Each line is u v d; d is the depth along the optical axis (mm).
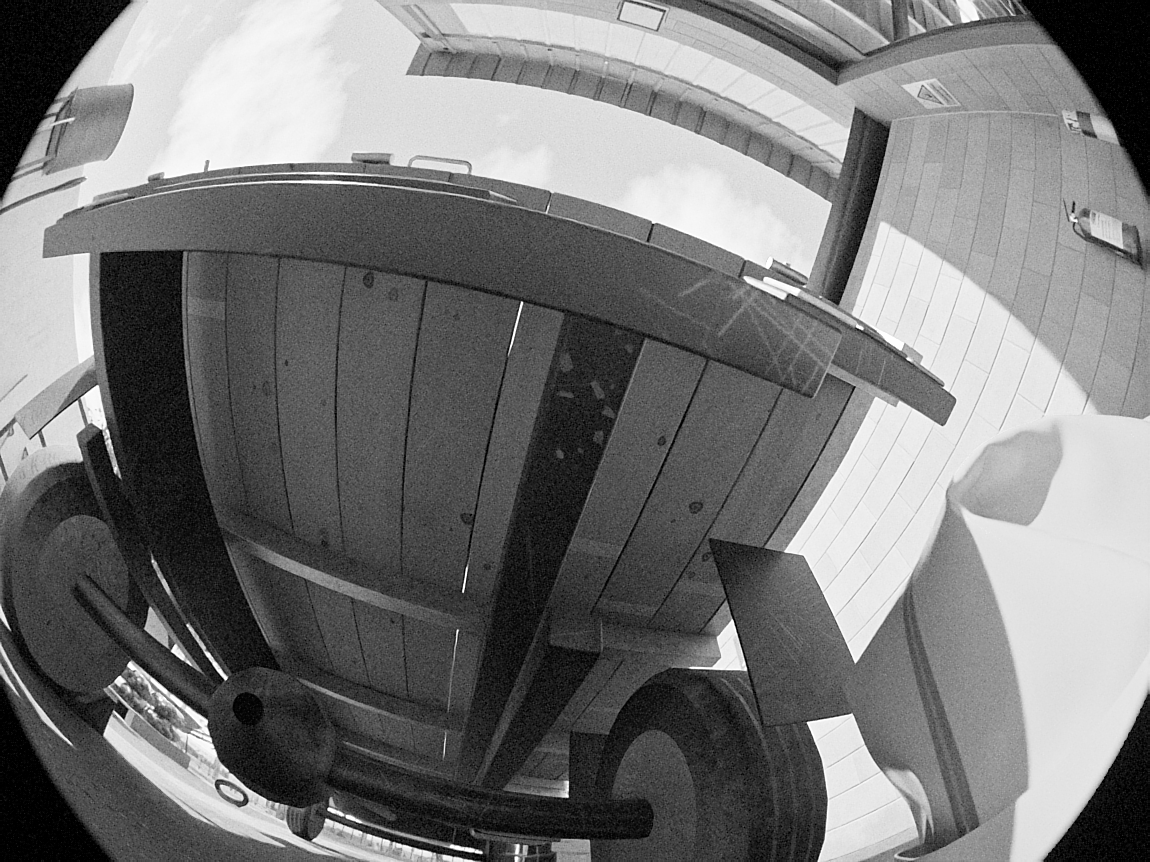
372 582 766
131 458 384
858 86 1549
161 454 470
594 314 214
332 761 442
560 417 332
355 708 1260
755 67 2045
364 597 760
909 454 1683
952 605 110
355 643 982
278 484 710
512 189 471
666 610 854
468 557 821
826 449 651
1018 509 118
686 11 1577
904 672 137
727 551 634
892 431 1842
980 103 756
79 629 310
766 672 431
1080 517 78
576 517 381
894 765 120
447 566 795
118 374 324
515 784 1337
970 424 1279
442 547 769
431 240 193
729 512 719
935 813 64
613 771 745
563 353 307
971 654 89
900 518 1651
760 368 226
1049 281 730
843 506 2136
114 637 352
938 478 1447
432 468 680
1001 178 875
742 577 586
